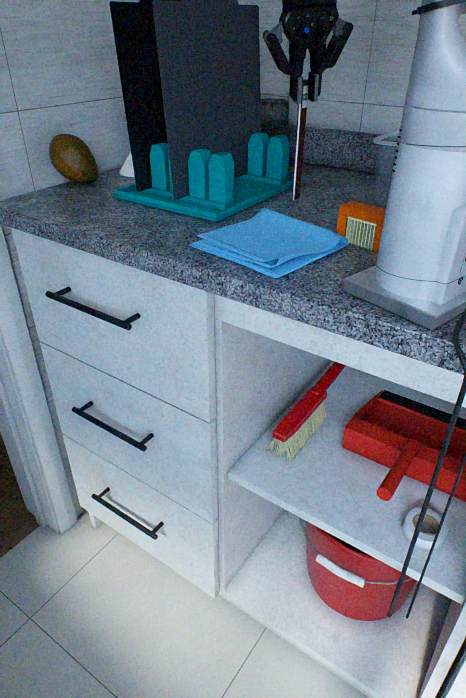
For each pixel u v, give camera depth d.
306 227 0.676
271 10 0.978
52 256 0.828
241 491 0.960
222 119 0.822
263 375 0.871
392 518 0.792
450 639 0.721
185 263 0.616
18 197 0.846
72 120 0.959
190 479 0.896
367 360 0.585
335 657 0.949
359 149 0.980
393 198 0.480
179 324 0.720
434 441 0.936
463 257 0.477
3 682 1.018
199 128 0.782
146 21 0.743
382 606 0.961
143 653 1.065
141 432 0.921
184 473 0.899
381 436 0.877
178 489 0.938
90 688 1.009
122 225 0.730
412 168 0.448
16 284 0.957
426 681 0.838
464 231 0.455
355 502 0.818
